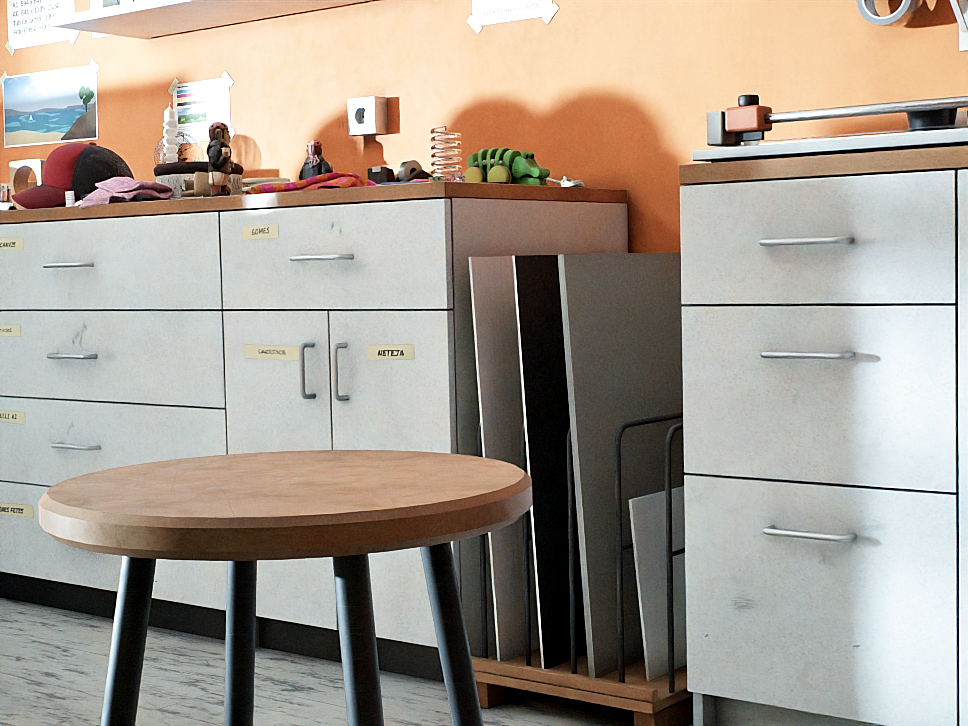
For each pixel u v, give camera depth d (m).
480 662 2.561
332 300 2.785
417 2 3.388
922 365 2.109
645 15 3.033
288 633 2.997
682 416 2.603
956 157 2.061
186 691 2.740
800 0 2.828
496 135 3.278
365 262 2.729
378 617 2.765
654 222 3.051
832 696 2.224
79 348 3.245
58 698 2.714
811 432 2.218
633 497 2.617
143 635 0.925
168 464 1.058
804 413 2.223
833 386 2.192
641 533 2.498
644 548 2.502
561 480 2.625
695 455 2.339
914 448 2.123
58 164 3.378
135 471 1.024
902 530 2.142
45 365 3.321
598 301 2.559
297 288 2.837
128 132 4.016
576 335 2.502
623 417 2.604
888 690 2.170
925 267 2.097
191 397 3.037
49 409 3.322
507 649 2.637
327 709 2.607
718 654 2.337
